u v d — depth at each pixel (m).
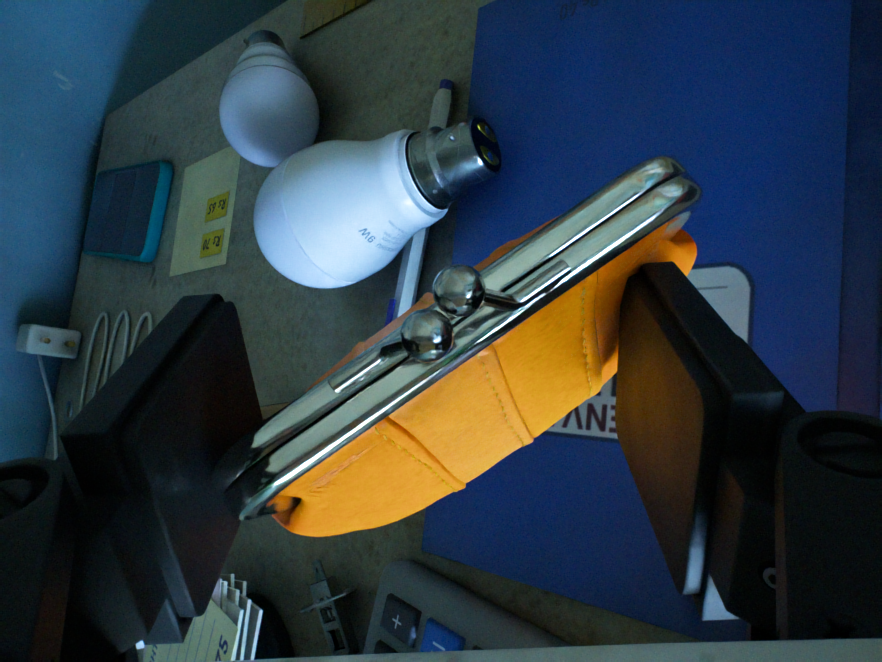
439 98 0.277
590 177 0.214
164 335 0.090
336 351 0.314
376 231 0.248
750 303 0.172
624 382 0.105
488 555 0.220
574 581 0.196
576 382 0.117
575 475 0.201
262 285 0.374
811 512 0.055
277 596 0.317
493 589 0.227
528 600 0.217
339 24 0.358
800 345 0.162
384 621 0.240
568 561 0.198
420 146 0.234
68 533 0.065
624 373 0.105
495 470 0.223
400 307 0.272
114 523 0.070
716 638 0.165
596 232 0.084
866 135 0.159
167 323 0.094
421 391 0.084
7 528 0.061
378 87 0.323
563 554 0.200
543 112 0.233
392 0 0.326
